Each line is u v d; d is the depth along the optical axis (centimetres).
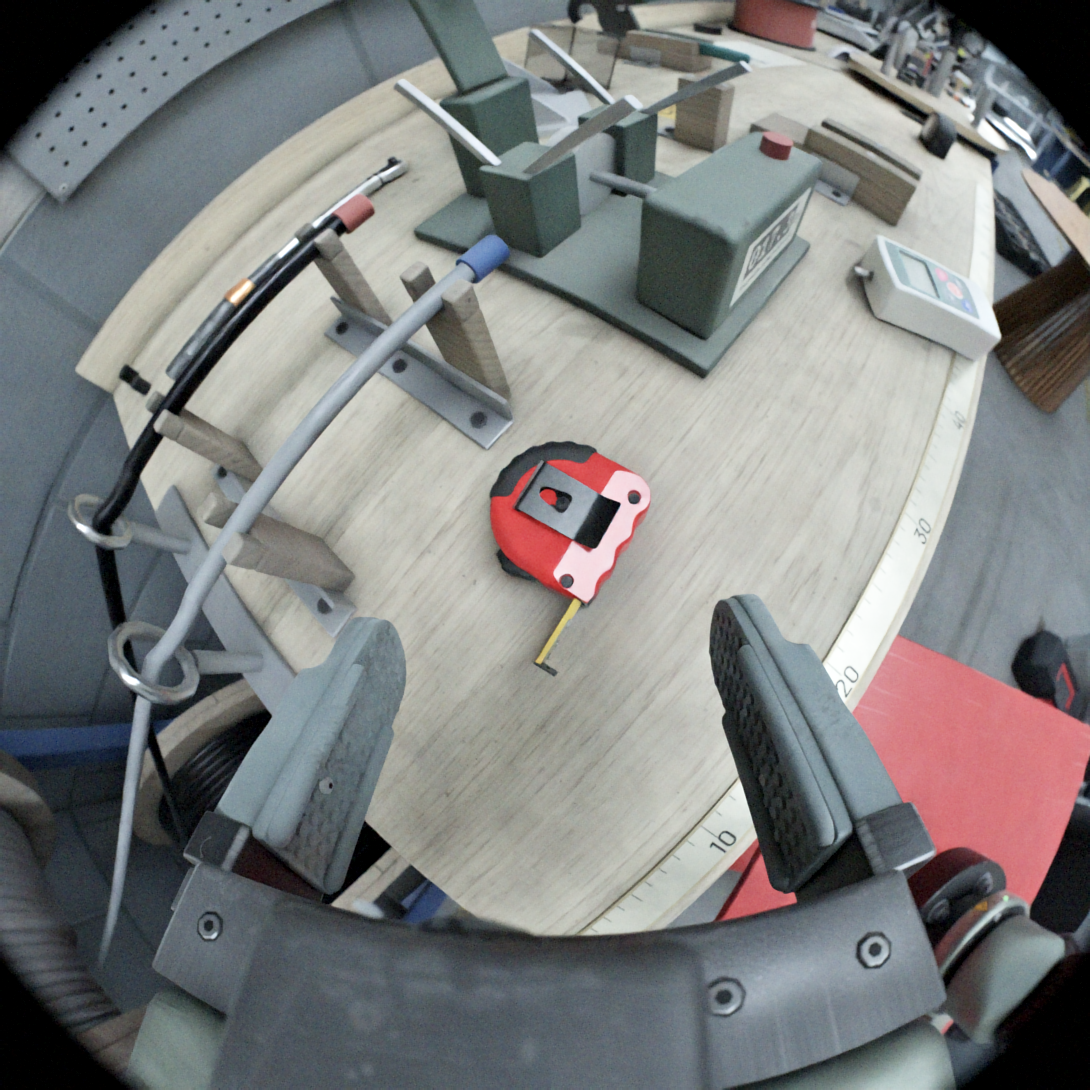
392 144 32.1
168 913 48.1
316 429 14.6
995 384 103.9
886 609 17.6
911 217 22.7
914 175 18.5
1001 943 9.7
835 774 5.3
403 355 23.7
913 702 26.4
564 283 22.6
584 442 21.4
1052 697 66.1
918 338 20.3
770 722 6.9
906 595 17.7
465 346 17.3
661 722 18.3
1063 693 65.4
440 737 19.3
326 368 24.8
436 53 29.1
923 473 18.5
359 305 21.9
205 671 16.3
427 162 29.8
